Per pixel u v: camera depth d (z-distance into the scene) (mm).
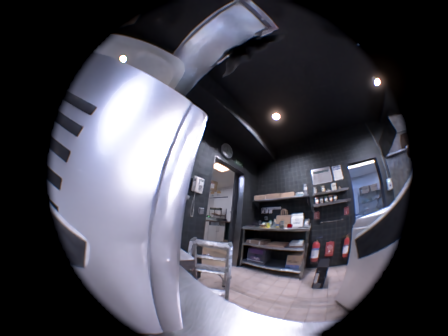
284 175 2503
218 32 342
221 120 1774
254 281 1206
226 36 377
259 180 2941
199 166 1679
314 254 1298
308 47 563
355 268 265
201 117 96
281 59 923
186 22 406
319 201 1753
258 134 2226
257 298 757
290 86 1314
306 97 1398
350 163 1417
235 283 1154
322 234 1463
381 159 758
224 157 2149
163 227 56
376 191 1864
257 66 1129
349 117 1295
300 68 952
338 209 1405
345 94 925
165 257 51
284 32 487
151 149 59
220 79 1413
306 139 2339
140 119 54
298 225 1754
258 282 1166
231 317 60
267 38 235
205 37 378
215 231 3758
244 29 309
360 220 461
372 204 1925
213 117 1721
